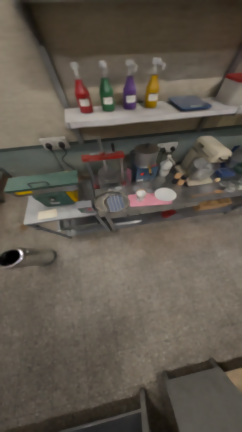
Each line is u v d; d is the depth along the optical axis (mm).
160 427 907
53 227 1779
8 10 391
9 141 768
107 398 978
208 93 702
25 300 1324
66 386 1013
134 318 1234
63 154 920
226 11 459
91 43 476
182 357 1090
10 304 1308
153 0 415
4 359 1098
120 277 1429
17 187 803
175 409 771
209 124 888
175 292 1345
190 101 627
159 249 1593
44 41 454
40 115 667
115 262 1516
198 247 1600
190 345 1129
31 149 841
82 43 472
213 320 1218
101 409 952
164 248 1599
